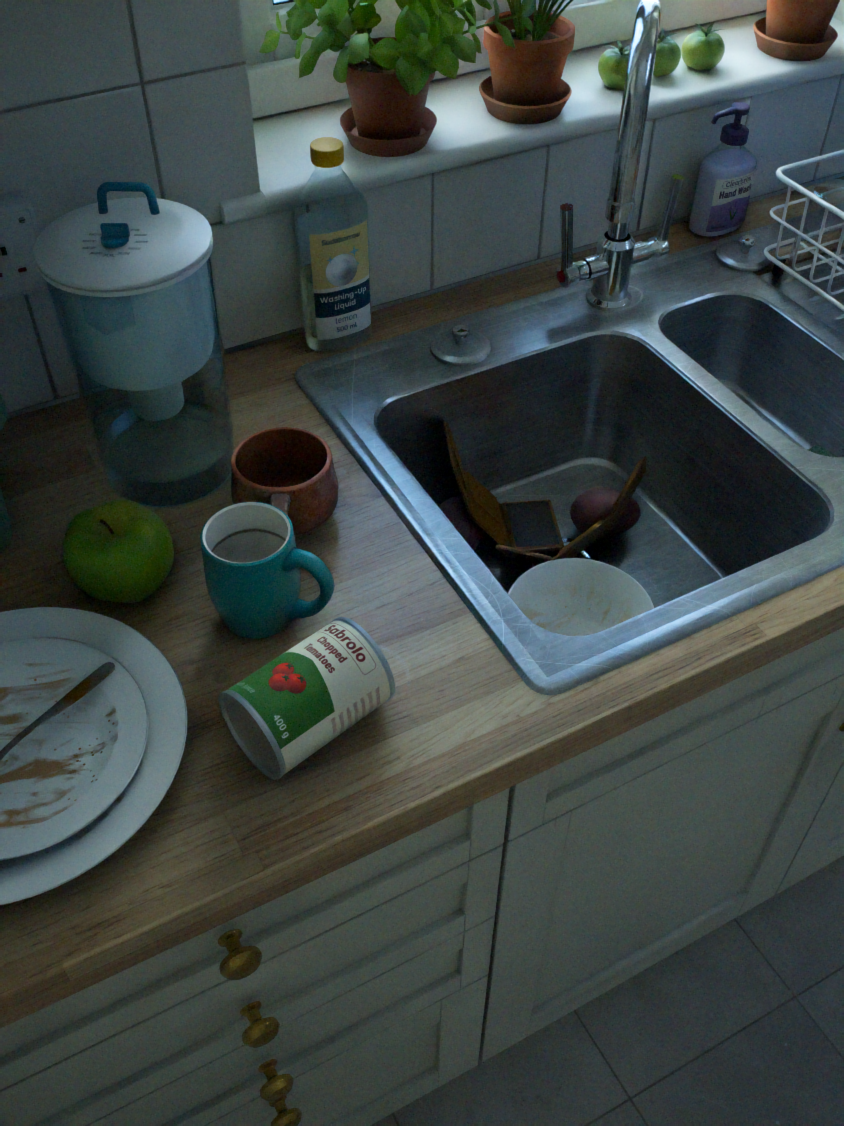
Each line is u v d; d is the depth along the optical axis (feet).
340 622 2.704
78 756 2.635
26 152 3.128
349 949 3.236
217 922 2.513
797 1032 5.156
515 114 3.904
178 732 2.659
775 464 3.538
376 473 3.434
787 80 4.328
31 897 2.438
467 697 2.836
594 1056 5.078
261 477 3.342
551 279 4.268
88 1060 2.838
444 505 3.935
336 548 3.218
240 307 3.830
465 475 4.039
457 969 3.783
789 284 4.278
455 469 3.701
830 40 4.340
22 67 2.973
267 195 3.569
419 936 3.377
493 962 3.844
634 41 3.027
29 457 3.503
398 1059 4.109
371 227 3.877
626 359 4.055
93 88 3.102
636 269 4.301
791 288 4.257
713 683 2.985
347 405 3.686
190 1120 3.445
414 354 3.895
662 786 3.527
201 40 3.161
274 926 2.902
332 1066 3.743
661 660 2.925
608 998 5.271
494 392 3.938
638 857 3.932
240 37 3.210
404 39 3.298
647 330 4.009
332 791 2.636
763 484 3.619
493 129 3.911
